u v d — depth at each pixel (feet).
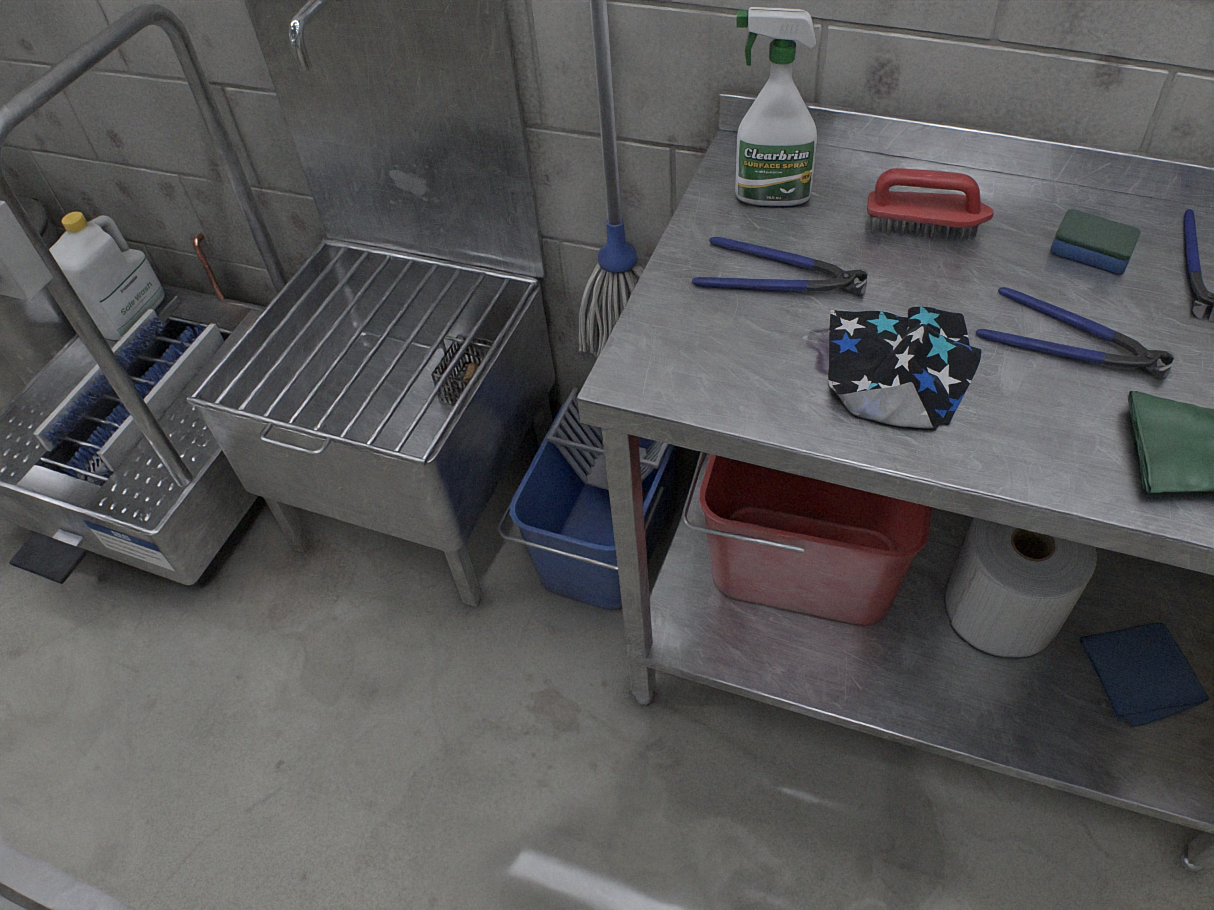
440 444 5.224
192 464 6.371
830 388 3.606
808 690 5.203
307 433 5.311
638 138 5.051
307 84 5.521
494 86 5.070
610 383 3.703
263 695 6.135
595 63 4.555
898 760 5.572
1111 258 3.862
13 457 6.535
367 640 6.345
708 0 4.336
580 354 6.542
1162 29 3.717
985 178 4.376
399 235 6.225
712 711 5.858
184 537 6.268
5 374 8.310
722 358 3.746
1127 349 3.603
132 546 6.276
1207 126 3.932
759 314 3.892
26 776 5.869
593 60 4.791
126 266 7.015
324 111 5.635
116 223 7.349
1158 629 5.226
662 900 5.172
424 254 6.277
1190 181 4.085
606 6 4.344
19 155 7.135
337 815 5.598
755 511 5.971
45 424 6.456
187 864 5.460
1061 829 5.241
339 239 6.541
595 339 5.911
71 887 5.407
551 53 4.846
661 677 6.028
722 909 5.119
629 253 5.398
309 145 5.894
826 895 5.124
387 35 5.061
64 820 5.671
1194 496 3.174
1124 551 3.208
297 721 6.003
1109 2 3.719
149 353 7.982
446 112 5.318
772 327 3.838
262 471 5.894
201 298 7.488
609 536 6.725
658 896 5.187
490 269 6.148
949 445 3.391
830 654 5.331
